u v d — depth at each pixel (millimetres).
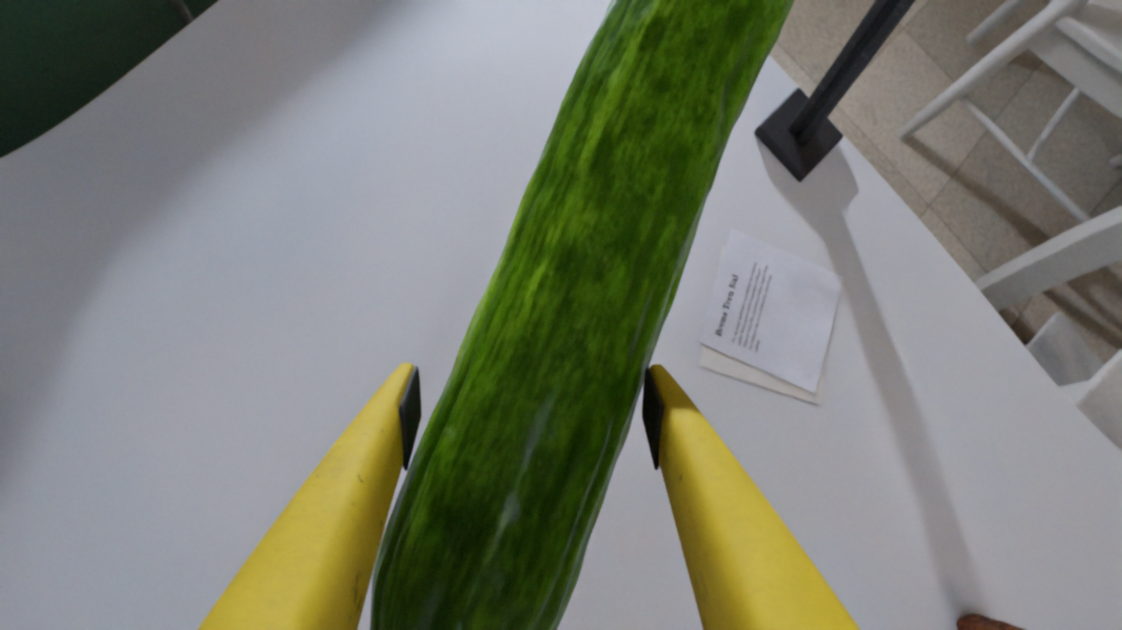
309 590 93
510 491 145
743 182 576
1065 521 524
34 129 613
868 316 555
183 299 518
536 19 601
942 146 1460
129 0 593
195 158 547
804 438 526
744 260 558
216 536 478
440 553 142
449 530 144
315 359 514
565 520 150
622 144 166
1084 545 520
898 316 556
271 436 498
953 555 511
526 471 146
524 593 144
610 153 166
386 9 594
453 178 559
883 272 565
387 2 596
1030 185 1456
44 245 520
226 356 510
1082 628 504
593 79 176
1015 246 1414
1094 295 1400
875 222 576
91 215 529
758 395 532
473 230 549
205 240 531
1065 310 1386
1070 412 547
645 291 163
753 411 528
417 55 584
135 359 504
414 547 145
